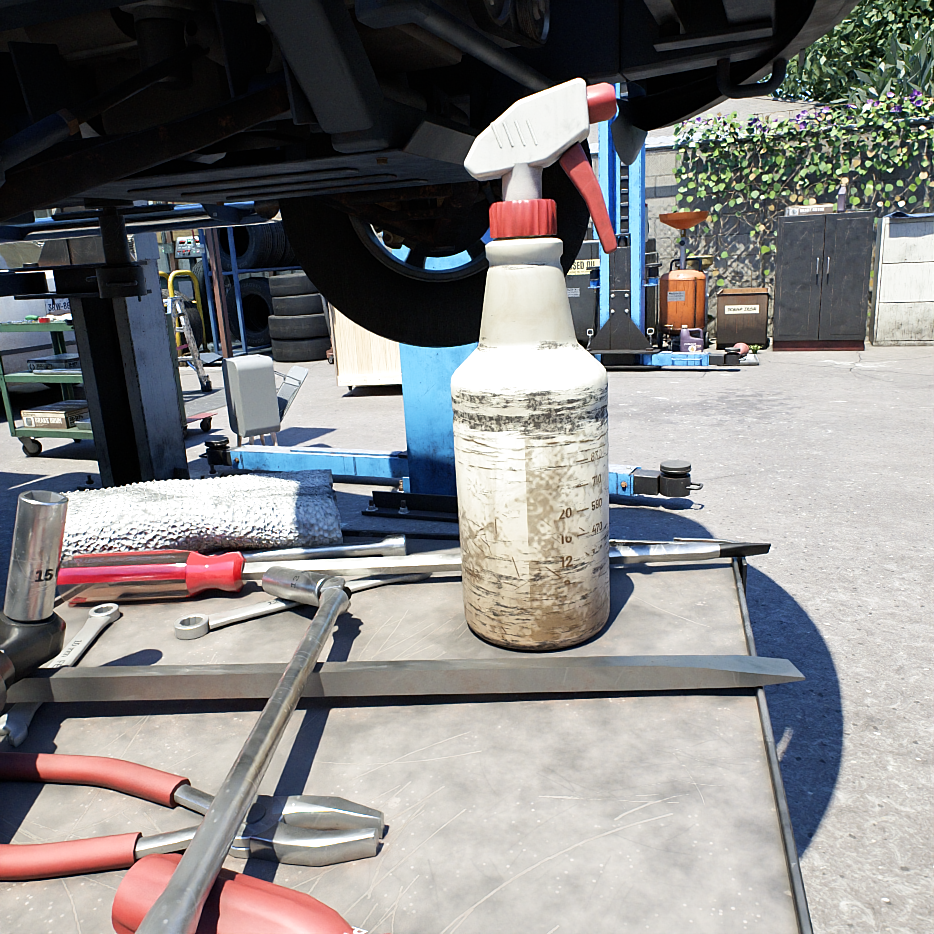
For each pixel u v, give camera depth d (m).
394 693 0.392
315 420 4.968
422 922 0.267
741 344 6.445
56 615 0.415
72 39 1.107
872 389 4.959
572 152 0.401
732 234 7.661
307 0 0.783
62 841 0.303
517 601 0.431
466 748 0.359
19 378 4.206
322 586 0.466
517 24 1.254
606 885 0.278
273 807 0.313
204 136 0.825
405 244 1.956
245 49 0.915
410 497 3.051
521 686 0.390
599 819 0.310
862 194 7.181
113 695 0.394
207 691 0.393
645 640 0.448
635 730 0.366
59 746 0.378
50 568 0.398
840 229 6.364
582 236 1.878
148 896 0.254
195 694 0.393
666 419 4.448
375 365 5.635
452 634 0.467
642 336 6.182
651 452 3.771
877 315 6.701
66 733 0.389
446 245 1.880
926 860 1.255
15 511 3.396
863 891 1.202
